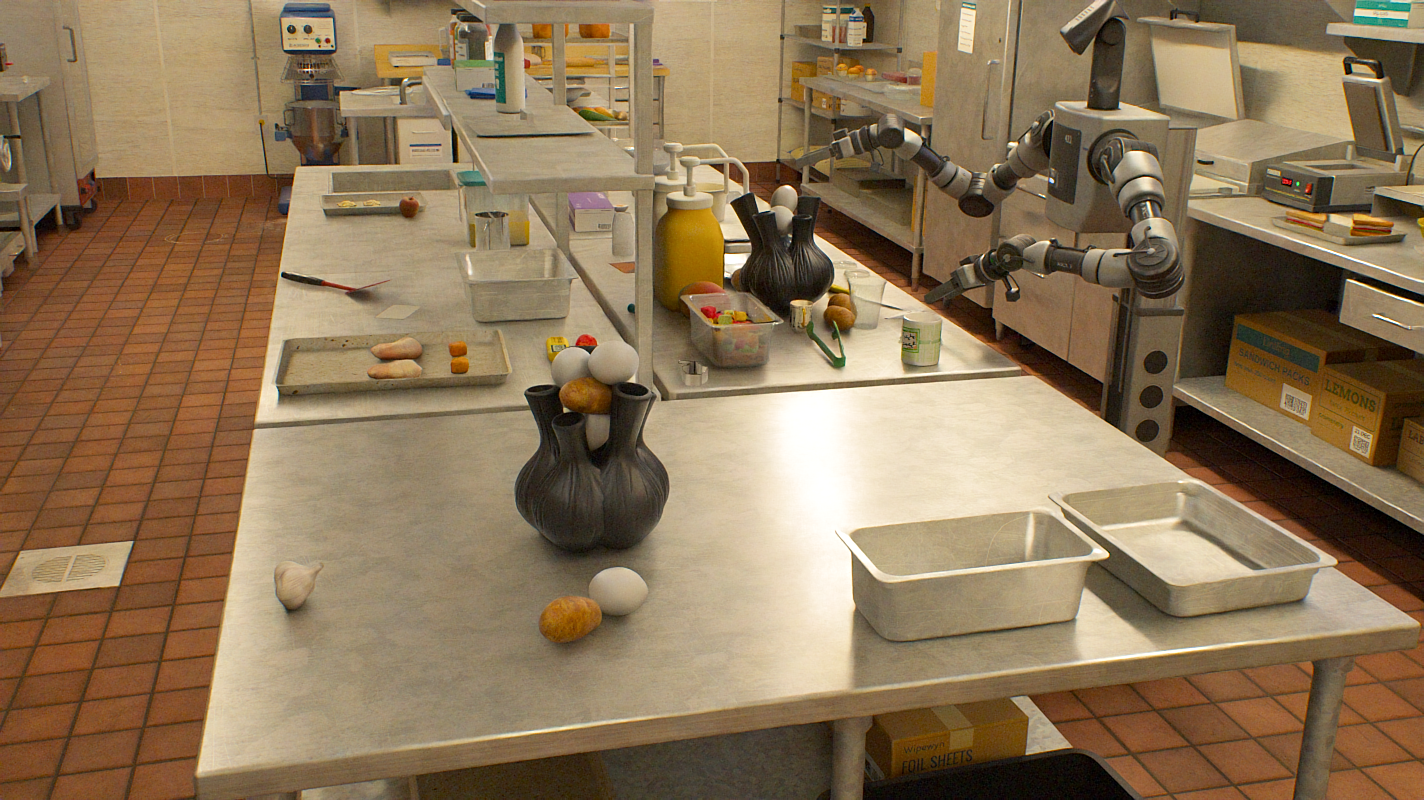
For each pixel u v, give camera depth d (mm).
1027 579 1781
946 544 1901
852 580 1854
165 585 3884
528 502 2009
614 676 1682
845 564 1989
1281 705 3366
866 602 1807
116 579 3918
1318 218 4208
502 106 3375
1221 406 4672
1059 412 2635
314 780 1520
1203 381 4931
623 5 2494
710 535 2077
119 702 3305
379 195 4547
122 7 8842
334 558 1986
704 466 2344
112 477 4632
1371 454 4163
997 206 6069
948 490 2258
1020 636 1793
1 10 7781
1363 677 3498
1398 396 4103
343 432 2478
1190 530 2117
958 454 2415
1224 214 4524
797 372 2852
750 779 2601
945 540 1899
